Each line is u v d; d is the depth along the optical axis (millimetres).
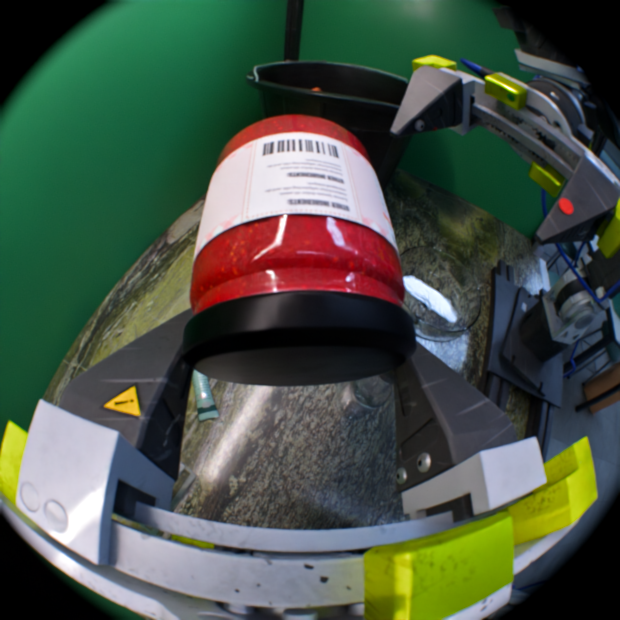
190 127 404
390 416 349
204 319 56
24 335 245
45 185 204
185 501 270
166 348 72
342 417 346
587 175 55
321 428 338
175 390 68
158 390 58
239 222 61
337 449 324
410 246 510
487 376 366
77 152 228
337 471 309
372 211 69
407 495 67
